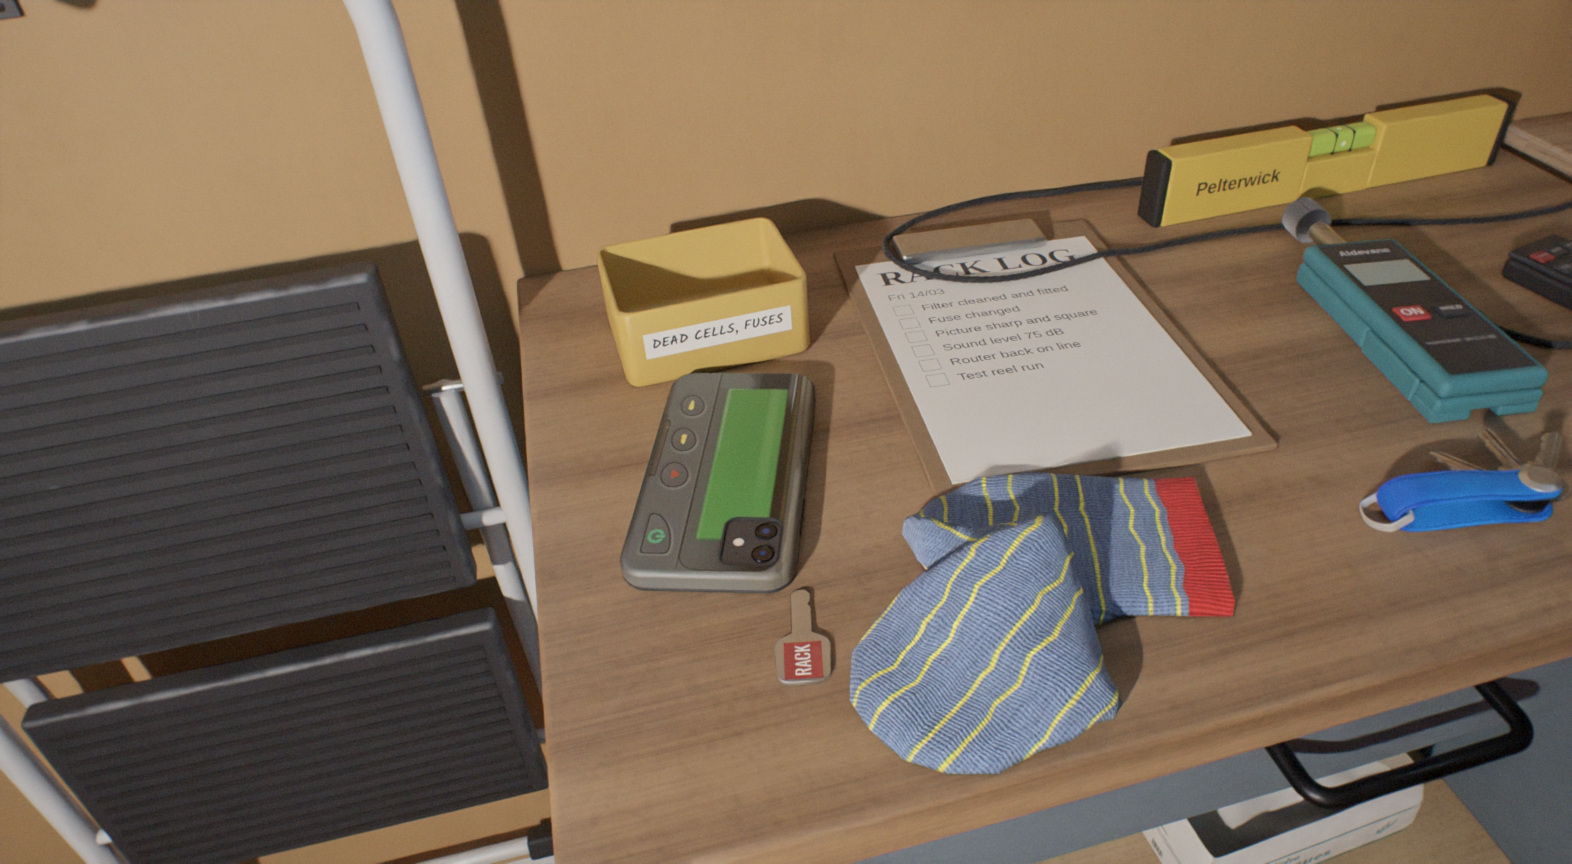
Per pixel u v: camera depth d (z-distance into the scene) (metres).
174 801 0.747
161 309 0.539
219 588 0.643
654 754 0.393
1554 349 0.576
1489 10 0.764
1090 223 0.715
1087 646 0.397
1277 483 0.498
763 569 0.451
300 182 0.618
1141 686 0.408
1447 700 0.502
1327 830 0.852
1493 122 0.739
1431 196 0.729
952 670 0.403
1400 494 0.464
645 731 0.401
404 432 0.615
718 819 0.370
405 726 0.763
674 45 0.627
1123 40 0.703
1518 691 0.518
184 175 0.598
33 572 0.603
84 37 0.542
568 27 0.605
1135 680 0.410
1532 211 0.696
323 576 0.657
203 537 0.620
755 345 0.587
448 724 0.772
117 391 0.554
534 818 1.061
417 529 0.657
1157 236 0.697
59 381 0.543
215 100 0.578
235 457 0.595
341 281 0.555
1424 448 0.513
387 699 0.743
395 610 0.842
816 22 0.641
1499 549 0.457
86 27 0.539
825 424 0.549
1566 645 0.433
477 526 0.697
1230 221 0.710
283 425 0.592
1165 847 0.879
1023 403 0.548
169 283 0.634
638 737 0.399
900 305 0.631
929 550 0.446
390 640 0.721
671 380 0.585
